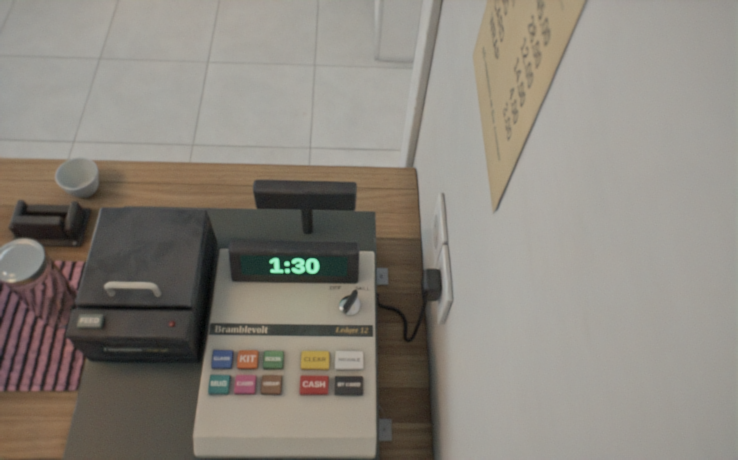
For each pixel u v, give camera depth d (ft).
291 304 2.931
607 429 1.117
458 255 2.564
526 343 1.611
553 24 1.436
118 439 2.704
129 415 2.761
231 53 8.694
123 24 8.906
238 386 2.686
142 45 8.699
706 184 0.830
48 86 8.216
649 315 0.975
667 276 0.924
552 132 1.446
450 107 2.830
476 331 2.198
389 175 3.959
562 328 1.354
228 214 3.343
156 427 2.738
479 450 2.111
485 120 2.083
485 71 2.100
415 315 3.452
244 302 2.926
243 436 2.603
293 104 8.241
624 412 1.053
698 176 0.849
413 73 3.831
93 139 7.781
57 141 7.746
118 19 8.957
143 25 8.914
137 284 2.646
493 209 1.947
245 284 2.976
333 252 2.887
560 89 1.399
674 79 0.917
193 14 9.084
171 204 3.770
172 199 3.790
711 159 0.820
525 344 1.619
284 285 2.983
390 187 3.910
